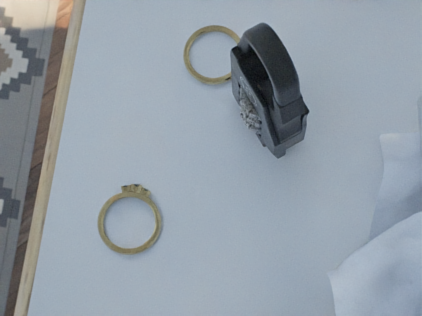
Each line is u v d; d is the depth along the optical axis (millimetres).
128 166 362
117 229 357
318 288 351
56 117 371
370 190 357
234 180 360
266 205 358
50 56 1325
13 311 1256
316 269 352
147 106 367
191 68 367
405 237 337
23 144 1298
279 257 353
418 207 353
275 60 291
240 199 358
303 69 368
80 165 363
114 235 357
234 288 352
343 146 361
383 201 349
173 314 350
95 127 366
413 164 352
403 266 336
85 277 354
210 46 371
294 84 296
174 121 365
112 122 366
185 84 368
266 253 354
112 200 357
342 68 367
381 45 369
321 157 361
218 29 369
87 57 371
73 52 375
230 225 356
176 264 354
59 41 1329
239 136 363
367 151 360
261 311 350
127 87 368
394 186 348
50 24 1333
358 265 330
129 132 365
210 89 367
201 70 369
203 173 361
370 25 370
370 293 326
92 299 352
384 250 333
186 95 367
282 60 291
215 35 371
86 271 355
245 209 357
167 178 361
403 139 358
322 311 349
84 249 356
